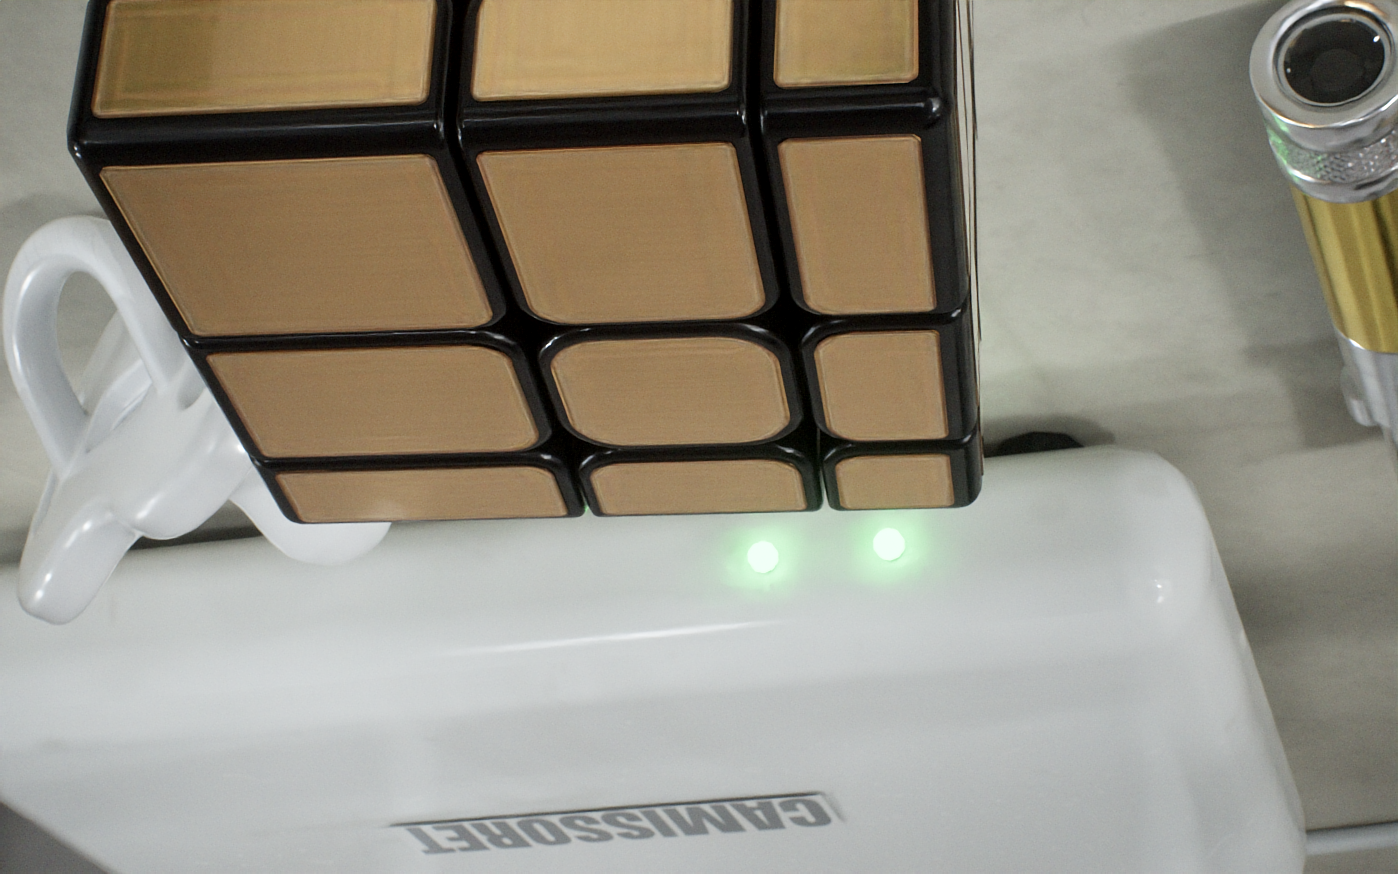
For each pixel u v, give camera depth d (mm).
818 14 171
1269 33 248
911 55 168
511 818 363
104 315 309
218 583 340
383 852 379
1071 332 306
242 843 378
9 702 344
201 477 264
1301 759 421
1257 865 377
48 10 258
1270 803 366
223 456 264
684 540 323
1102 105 267
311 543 293
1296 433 326
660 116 169
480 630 327
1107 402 321
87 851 385
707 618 319
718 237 180
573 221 179
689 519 325
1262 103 246
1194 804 353
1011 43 258
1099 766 341
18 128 276
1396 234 260
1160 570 307
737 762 344
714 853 375
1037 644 311
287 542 295
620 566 324
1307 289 296
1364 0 247
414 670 330
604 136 170
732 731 334
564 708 329
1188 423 325
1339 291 272
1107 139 272
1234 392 317
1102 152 274
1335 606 370
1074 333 306
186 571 343
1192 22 254
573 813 363
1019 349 310
